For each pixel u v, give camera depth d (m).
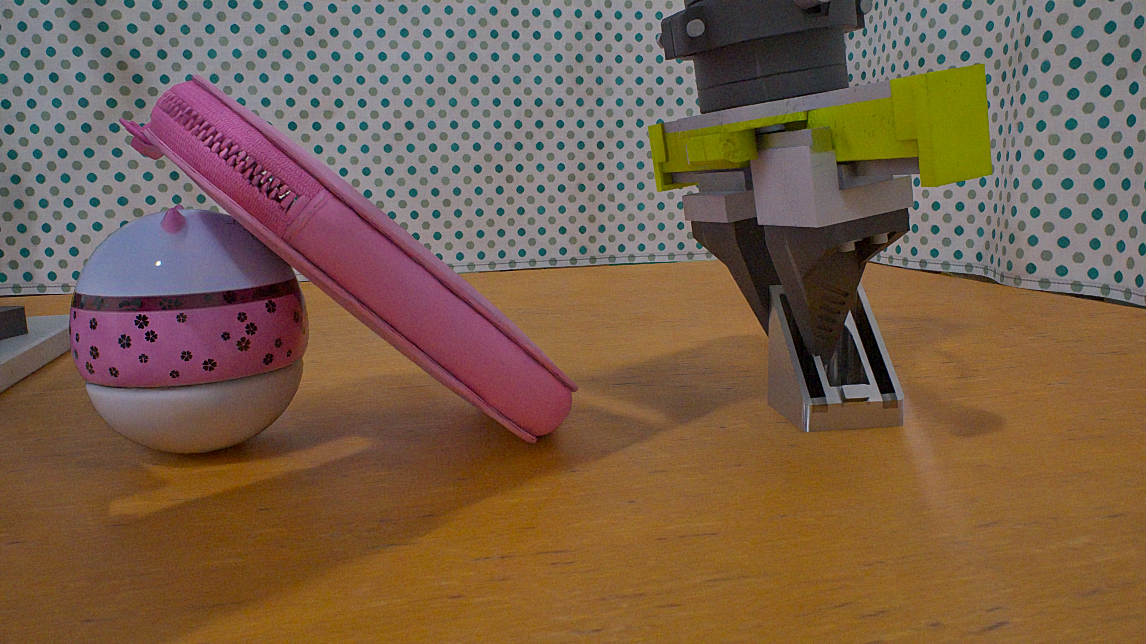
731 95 0.309
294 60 0.787
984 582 0.204
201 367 0.280
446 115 0.834
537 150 0.865
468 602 0.200
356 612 0.197
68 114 0.744
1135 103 0.579
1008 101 0.691
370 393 0.393
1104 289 0.615
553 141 0.867
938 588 0.201
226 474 0.290
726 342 0.488
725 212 0.342
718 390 0.384
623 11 0.868
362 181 0.830
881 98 0.260
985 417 0.334
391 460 0.300
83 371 0.286
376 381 0.415
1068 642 0.178
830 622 0.188
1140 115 0.575
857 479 0.272
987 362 0.425
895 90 0.251
